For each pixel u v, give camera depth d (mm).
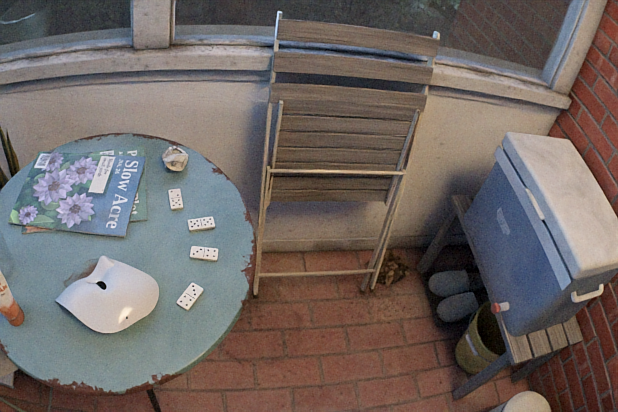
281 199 1276
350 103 1076
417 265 1693
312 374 1352
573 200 956
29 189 764
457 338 1507
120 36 953
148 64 960
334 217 1553
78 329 613
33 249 689
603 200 989
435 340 1493
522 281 1038
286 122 1090
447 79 1113
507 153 1104
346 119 1110
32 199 750
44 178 790
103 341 611
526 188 1034
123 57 931
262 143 1250
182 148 920
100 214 759
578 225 896
